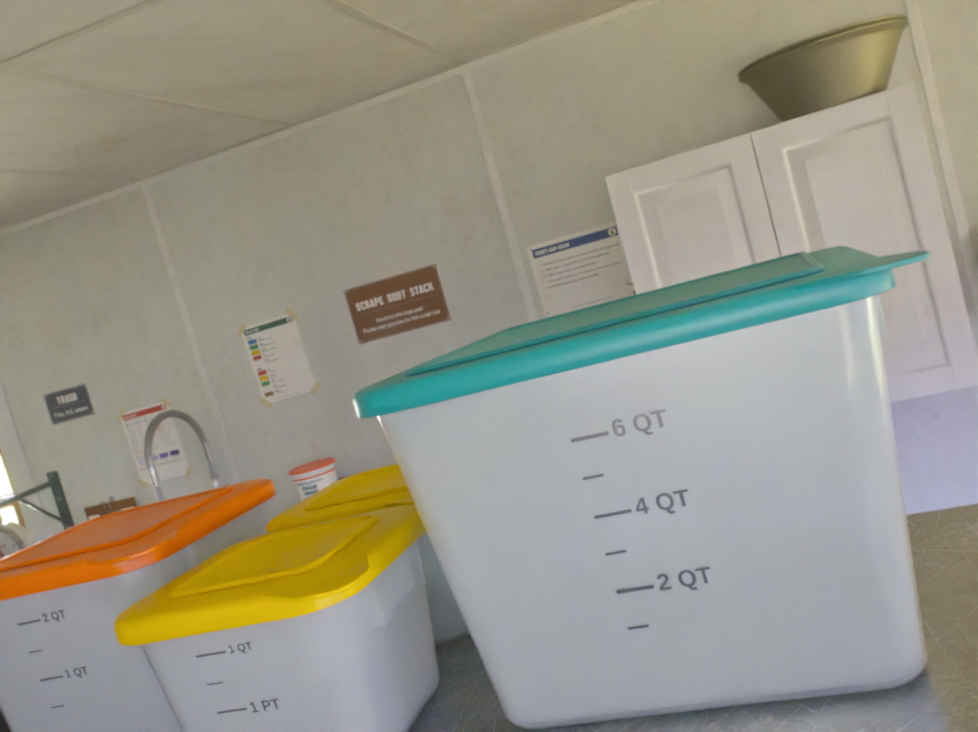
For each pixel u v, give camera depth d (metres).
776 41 2.614
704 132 2.705
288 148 3.087
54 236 3.405
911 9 2.505
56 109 2.276
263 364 3.242
